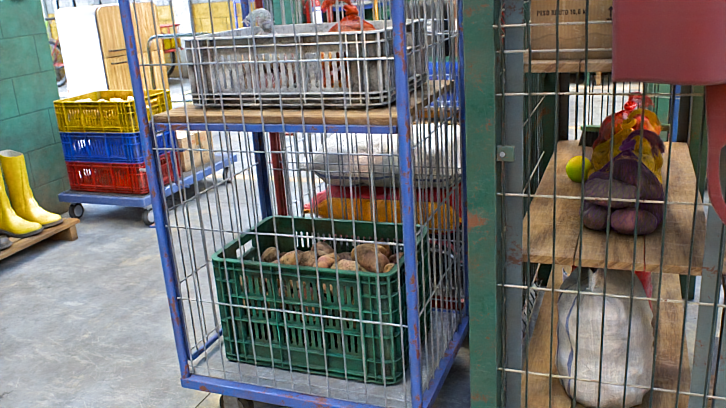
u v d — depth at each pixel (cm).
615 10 113.7
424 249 188.6
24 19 358.1
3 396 211.5
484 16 125.7
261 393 175.9
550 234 154.9
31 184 368.6
